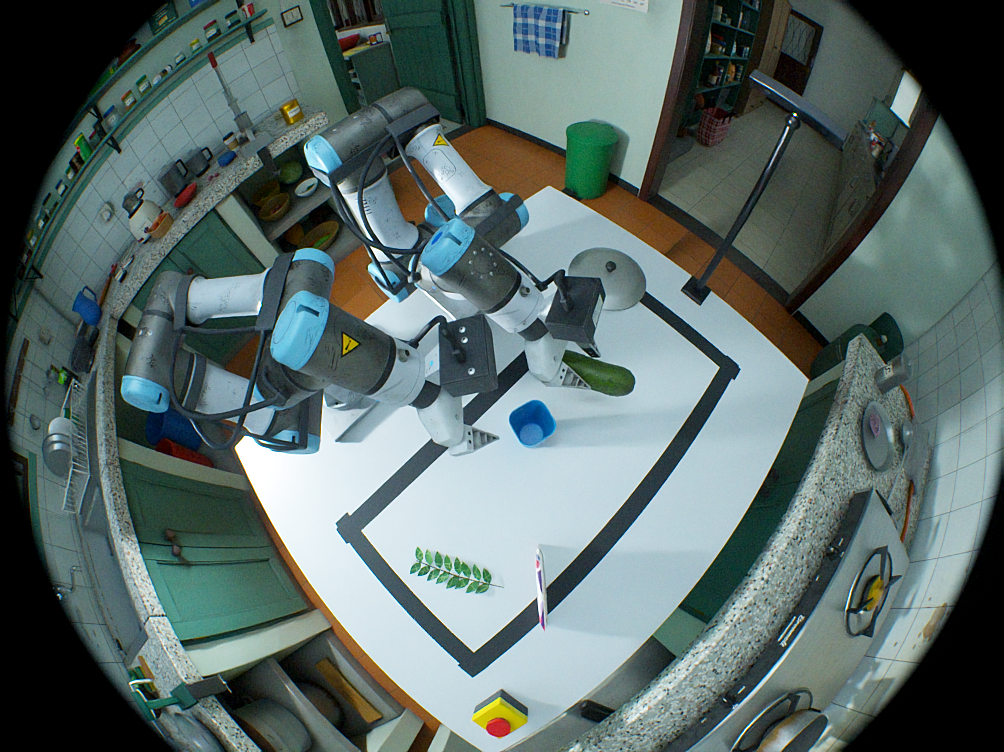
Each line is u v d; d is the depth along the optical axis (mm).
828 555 381
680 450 567
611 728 354
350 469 586
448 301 704
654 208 1795
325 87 1262
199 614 492
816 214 1839
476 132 2243
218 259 1123
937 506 284
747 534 649
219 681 332
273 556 1043
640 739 319
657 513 527
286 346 210
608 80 1322
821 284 1175
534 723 378
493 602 485
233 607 646
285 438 403
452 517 547
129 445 626
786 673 270
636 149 1576
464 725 379
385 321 711
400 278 515
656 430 585
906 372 425
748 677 316
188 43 396
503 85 1841
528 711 391
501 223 416
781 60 2199
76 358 490
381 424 619
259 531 1082
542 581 460
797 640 298
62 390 507
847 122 2095
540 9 1061
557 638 452
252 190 1410
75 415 457
